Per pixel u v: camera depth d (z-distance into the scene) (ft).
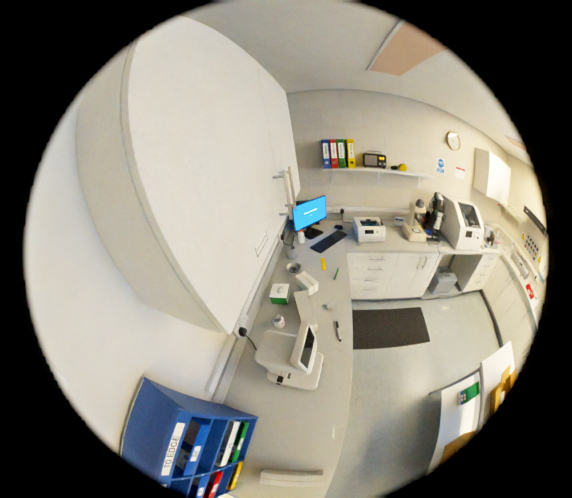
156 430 0.407
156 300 0.901
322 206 5.627
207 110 0.549
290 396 1.984
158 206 0.433
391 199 5.438
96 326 0.564
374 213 5.992
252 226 1.166
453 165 3.528
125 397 0.530
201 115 0.524
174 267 0.566
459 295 4.981
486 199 3.324
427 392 2.574
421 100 2.449
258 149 1.186
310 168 5.552
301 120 4.484
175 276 0.596
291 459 0.991
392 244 4.708
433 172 4.145
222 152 0.747
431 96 1.785
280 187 1.821
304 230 6.200
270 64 1.818
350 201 5.968
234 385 2.192
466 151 2.784
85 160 0.287
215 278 0.766
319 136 4.738
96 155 0.276
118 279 0.875
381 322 5.468
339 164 4.591
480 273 3.810
